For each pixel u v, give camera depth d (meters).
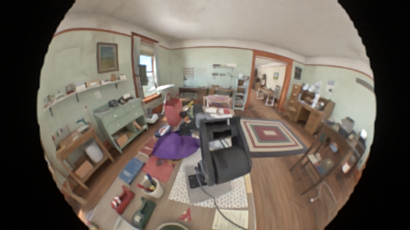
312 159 0.550
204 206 0.245
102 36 0.594
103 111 0.820
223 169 0.109
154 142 0.574
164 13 1.065
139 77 1.635
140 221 0.103
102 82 0.842
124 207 0.135
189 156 0.518
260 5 0.720
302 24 0.649
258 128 1.996
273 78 4.718
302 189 0.473
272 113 2.873
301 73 2.280
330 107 1.020
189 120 0.490
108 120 0.855
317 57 1.397
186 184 0.343
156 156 0.436
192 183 0.336
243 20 1.305
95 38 0.481
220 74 2.780
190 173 0.395
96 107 0.833
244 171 0.113
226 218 0.185
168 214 0.189
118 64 1.136
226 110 1.235
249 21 1.290
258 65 7.034
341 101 0.694
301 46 1.441
